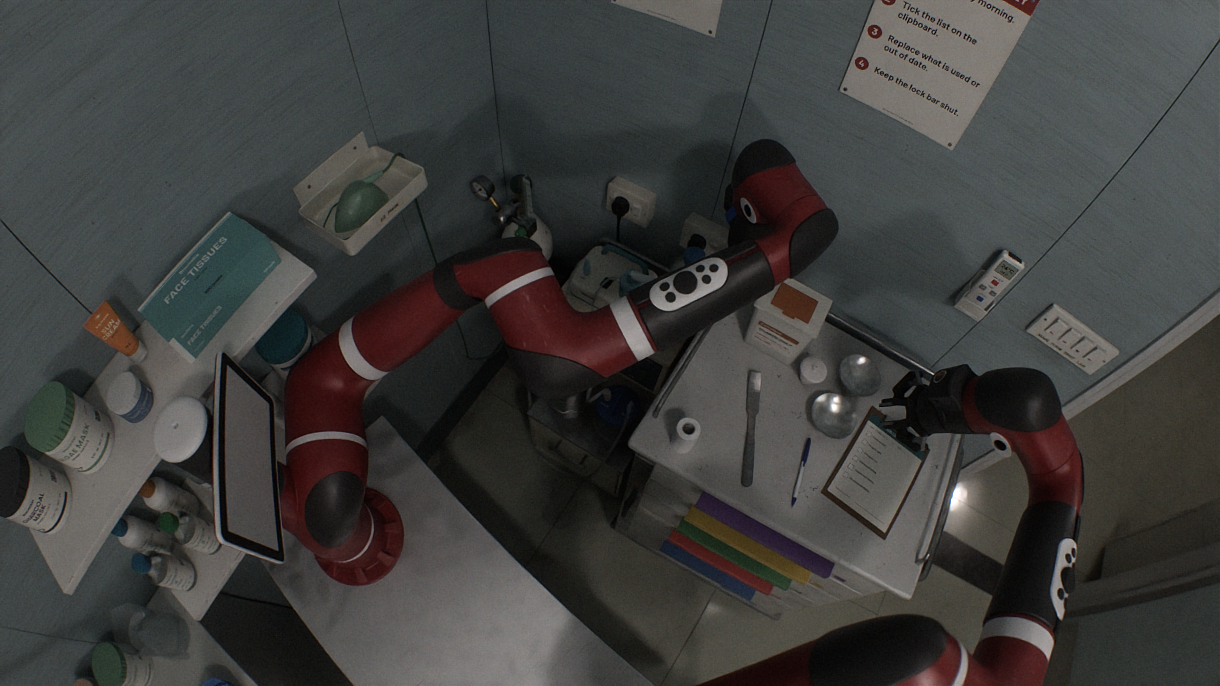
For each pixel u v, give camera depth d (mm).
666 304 709
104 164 489
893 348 1139
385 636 933
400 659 915
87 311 552
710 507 1025
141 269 621
